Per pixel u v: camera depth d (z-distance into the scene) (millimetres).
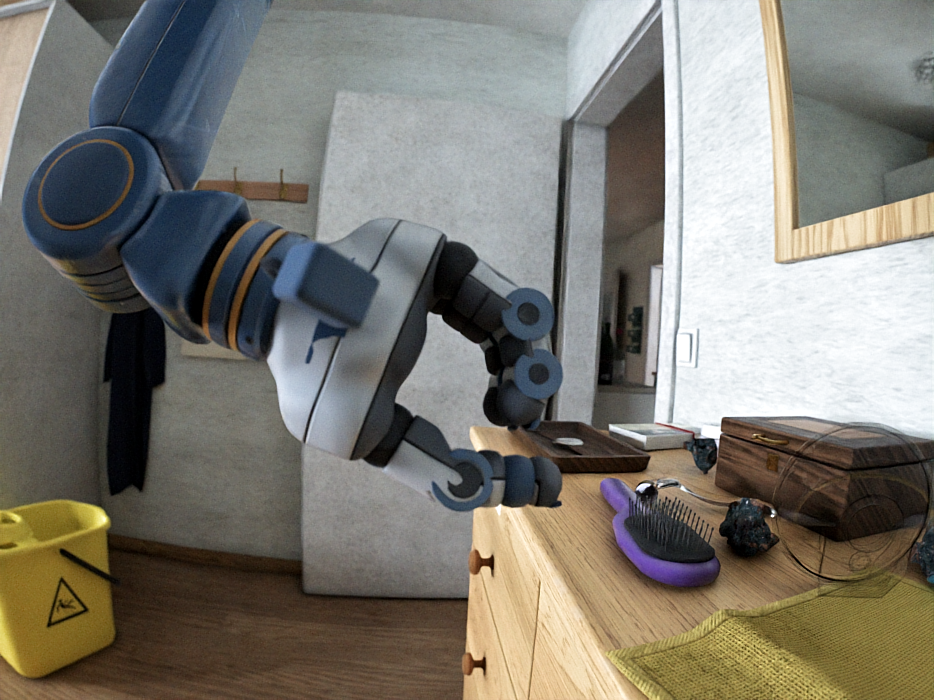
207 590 1729
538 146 2052
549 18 2096
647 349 5755
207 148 250
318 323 192
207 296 190
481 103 2171
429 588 1944
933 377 470
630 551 337
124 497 1897
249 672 1290
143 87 202
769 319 795
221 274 189
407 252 209
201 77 220
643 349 5869
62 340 1608
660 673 209
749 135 861
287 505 2017
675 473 620
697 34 1043
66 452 1626
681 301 1108
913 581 275
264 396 2012
